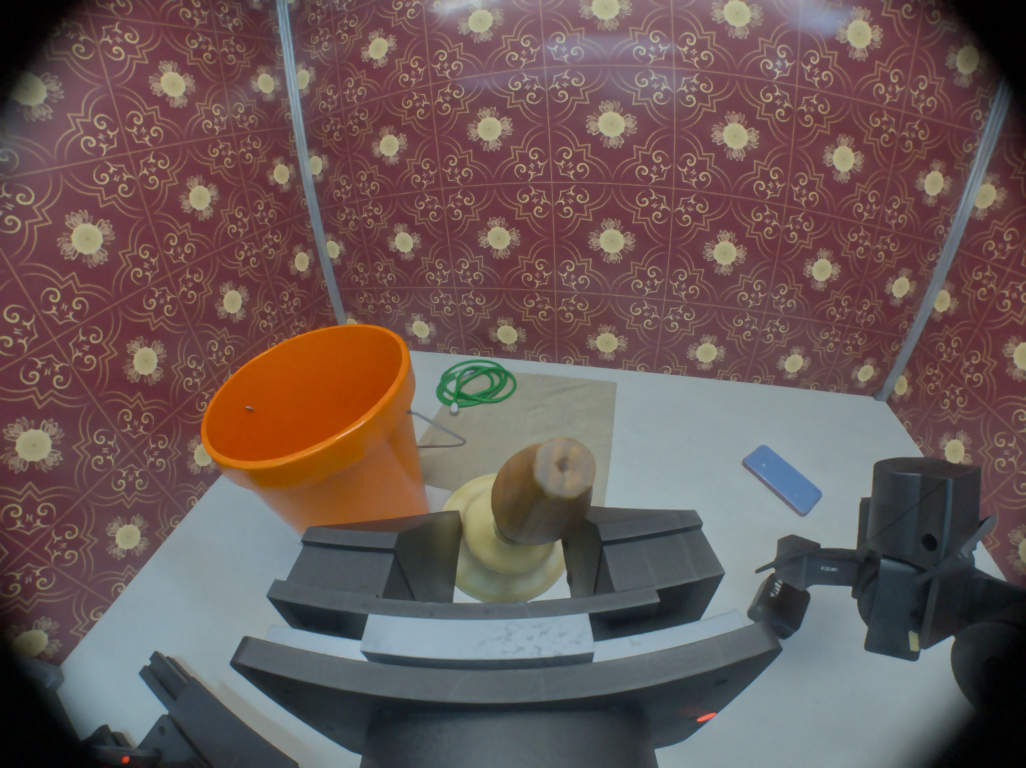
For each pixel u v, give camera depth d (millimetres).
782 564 239
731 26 358
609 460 594
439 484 577
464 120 585
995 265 297
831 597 317
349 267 848
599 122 531
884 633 131
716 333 693
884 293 503
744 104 431
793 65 359
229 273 578
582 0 401
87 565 295
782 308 613
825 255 521
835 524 405
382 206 732
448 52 506
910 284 467
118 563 345
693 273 640
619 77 473
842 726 192
